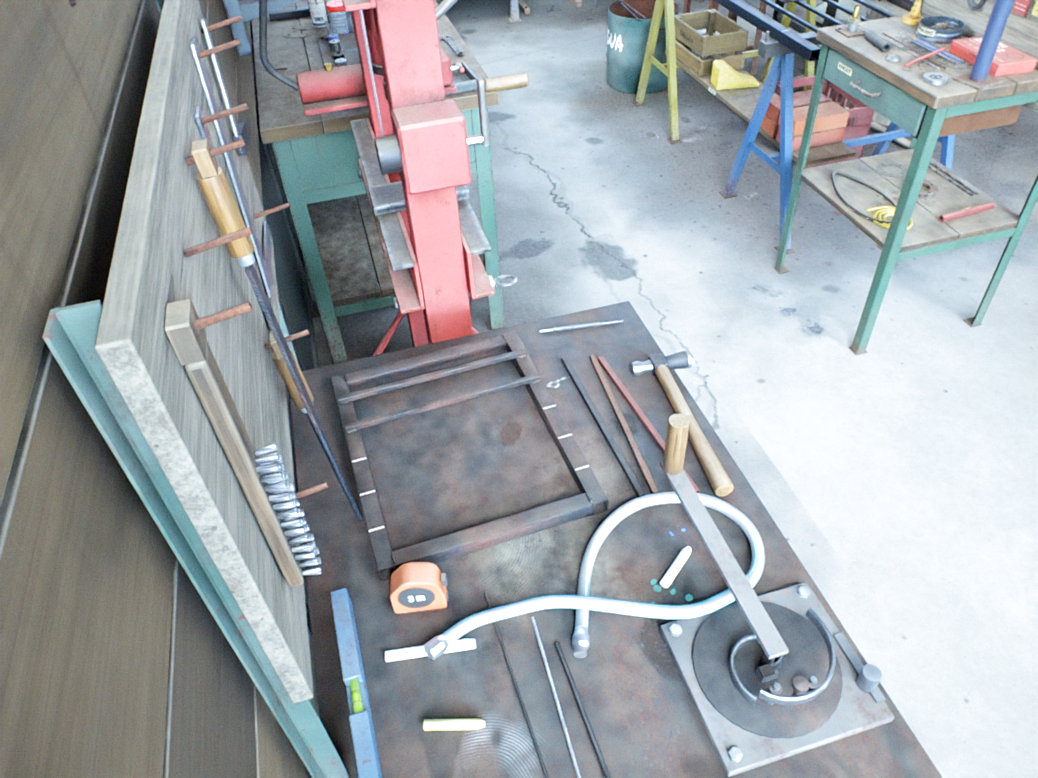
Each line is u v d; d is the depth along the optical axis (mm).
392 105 1263
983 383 2484
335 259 2717
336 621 971
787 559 1051
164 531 503
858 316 2762
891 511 2133
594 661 956
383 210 1575
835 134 3046
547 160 3746
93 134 598
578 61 4668
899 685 1774
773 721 876
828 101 3095
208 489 470
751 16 2851
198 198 656
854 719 877
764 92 2941
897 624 1885
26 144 460
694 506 1042
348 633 958
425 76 1246
